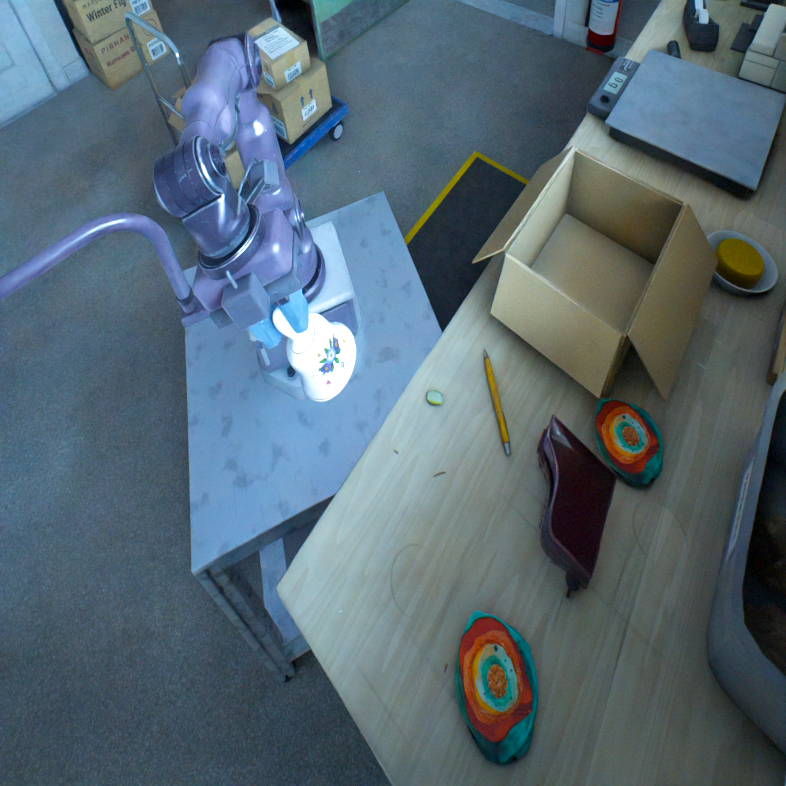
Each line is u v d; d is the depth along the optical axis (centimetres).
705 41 136.5
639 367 84.5
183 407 181.2
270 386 106.2
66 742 130.6
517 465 76.7
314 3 294.4
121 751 128.2
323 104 253.0
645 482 72.6
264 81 240.1
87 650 141.0
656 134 113.0
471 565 69.4
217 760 125.1
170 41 181.6
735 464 74.4
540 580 67.7
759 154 106.2
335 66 312.5
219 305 49.4
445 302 197.7
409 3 354.2
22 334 208.4
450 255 211.9
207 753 126.0
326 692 130.0
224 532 89.8
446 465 77.6
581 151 97.2
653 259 95.8
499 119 265.4
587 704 60.4
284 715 128.4
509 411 81.9
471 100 277.9
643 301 75.1
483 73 292.8
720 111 115.8
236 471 96.1
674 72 126.5
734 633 52.2
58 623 145.6
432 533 72.2
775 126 111.0
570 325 77.2
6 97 304.0
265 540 91.2
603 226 100.9
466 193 233.6
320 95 249.3
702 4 143.7
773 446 73.1
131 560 152.8
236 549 88.5
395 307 115.6
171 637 140.4
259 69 73.3
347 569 70.5
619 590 66.4
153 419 179.5
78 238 79.0
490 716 59.0
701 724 58.9
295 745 125.0
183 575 148.9
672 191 107.9
